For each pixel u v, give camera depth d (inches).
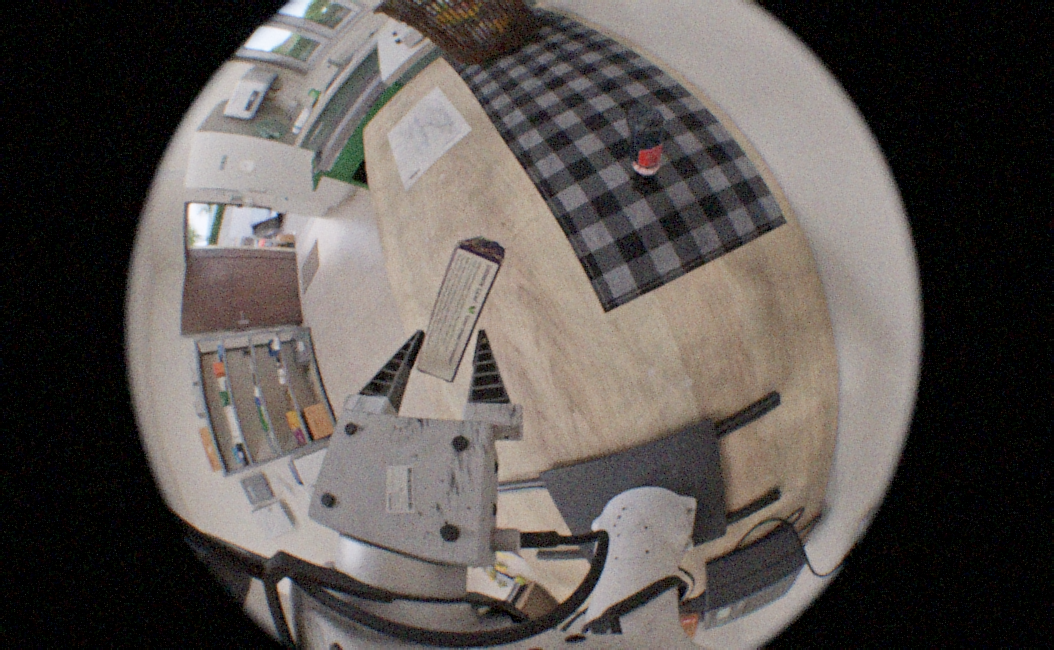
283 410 80.53
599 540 2.59
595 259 13.61
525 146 14.52
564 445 15.27
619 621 4.04
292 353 96.79
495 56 13.67
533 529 16.90
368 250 71.97
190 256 34.83
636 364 13.20
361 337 76.51
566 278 14.41
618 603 5.06
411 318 19.65
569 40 11.60
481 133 15.80
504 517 17.94
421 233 18.63
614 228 12.99
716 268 10.89
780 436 9.12
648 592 5.13
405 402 69.25
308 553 49.35
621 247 12.96
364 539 2.01
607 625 4.16
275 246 102.79
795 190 7.01
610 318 13.61
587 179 13.24
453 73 16.55
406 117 19.27
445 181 17.38
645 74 10.17
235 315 64.09
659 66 9.50
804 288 8.19
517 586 60.52
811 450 7.51
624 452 12.76
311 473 70.11
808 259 7.78
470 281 5.18
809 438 7.77
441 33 9.73
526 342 15.74
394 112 20.22
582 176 13.33
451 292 5.25
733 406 10.82
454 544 2.21
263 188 42.28
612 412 13.91
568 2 9.13
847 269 4.71
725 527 9.63
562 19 11.11
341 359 85.09
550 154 13.93
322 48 19.77
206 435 29.13
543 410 15.66
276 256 94.82
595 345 14.06
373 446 3.19
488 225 16.14
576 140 13.14
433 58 18.47
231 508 27.12
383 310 69.82
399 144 19.64
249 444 55.00
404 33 13.33
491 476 3.45
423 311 19.02
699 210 10.84
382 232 20.78
